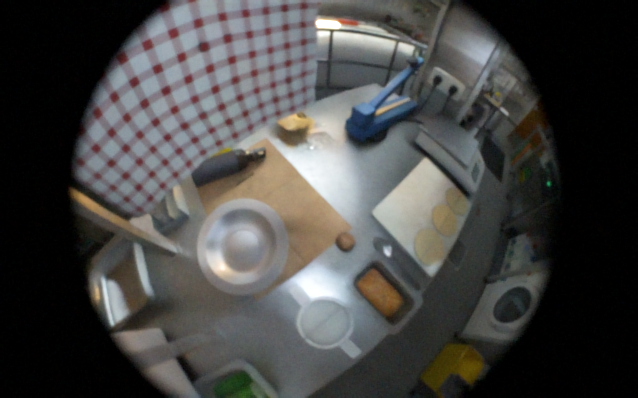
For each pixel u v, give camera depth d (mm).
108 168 136
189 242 410
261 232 430
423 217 447
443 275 1182
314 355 296
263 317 336
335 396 737
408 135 639
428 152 579
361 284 344
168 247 356
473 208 1503
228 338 300
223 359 269
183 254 391
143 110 139
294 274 387
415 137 637
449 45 417
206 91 193
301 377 265
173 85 150
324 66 958
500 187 1685
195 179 413
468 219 1438
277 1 145
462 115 550
